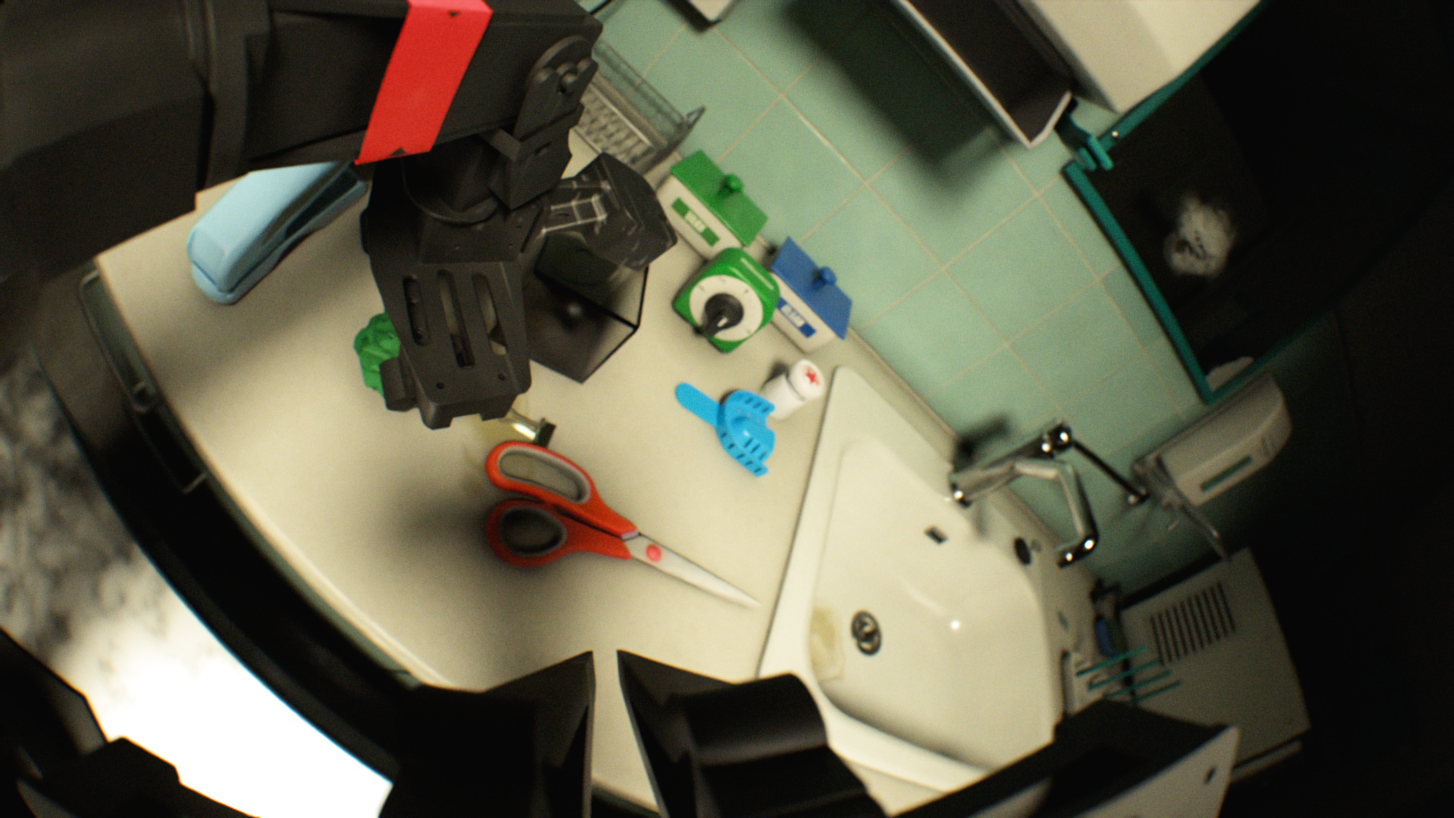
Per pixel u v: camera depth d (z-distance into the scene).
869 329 0.713
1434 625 0.334
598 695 0.223
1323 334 0.532
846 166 0.630
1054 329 0.648
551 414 0.327
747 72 0.611
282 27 0.060
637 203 0.244
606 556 0.288
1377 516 0.613
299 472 0.186
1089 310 0.625
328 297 0.250
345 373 0.236
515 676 0.202
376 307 0.273
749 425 0.441
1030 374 0.683
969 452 0.752
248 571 0.540
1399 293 0.467
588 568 0.275
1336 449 0.587
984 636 0.603
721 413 0.428
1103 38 0.366
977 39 0.523
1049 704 0.460
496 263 0.213
